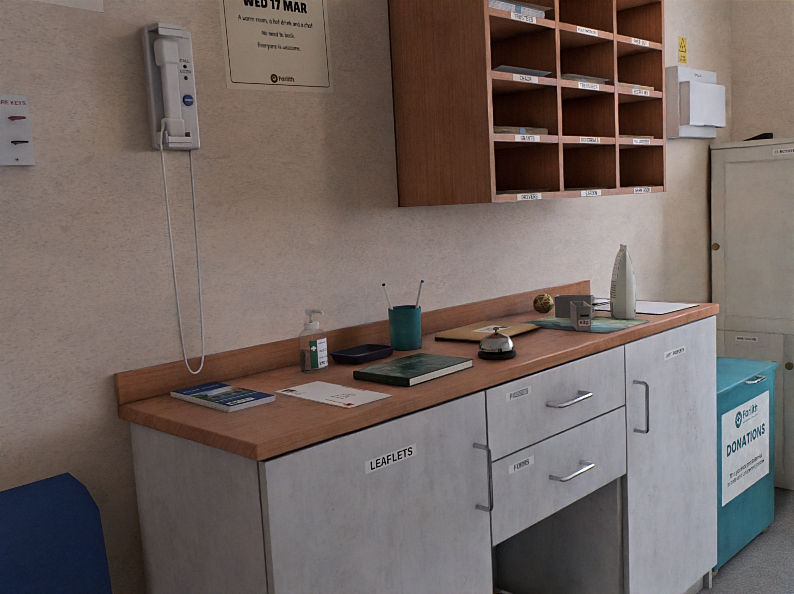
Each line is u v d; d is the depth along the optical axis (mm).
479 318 2303
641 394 2109
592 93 2221
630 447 2080
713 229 3359
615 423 2019
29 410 1430
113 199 1522
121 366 1550
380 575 1443
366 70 1967
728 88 3478
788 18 3305
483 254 2327
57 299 1456
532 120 2088
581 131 2312
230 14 1684
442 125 1932
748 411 2713
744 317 3320
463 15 1848
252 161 1742
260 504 1269
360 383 1609
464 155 1897
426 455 1515
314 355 1719
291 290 1835
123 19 1519
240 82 1710
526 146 2111
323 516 1339
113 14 1504
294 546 1298
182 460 1421
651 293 3069
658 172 2465
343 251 1942
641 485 2133
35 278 1426
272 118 1774
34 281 1425
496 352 1771
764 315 3267
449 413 1557
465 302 2280
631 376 2065
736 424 2645
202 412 1445
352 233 1960
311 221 1867
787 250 3174
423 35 1938
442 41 1900
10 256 1394
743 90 3464
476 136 1866
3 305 1390
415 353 1894
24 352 1419
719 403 2540
